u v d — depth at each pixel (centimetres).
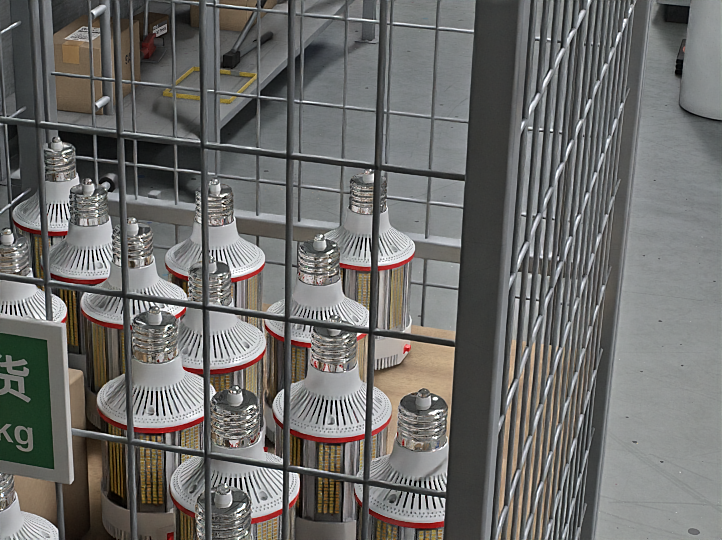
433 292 394.1
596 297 165.0
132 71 184.3
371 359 92.9
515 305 388.9
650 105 527.0
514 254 99.3
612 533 301.8
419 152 481.5
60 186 173.7
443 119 176.7
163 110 448.7
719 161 481.9
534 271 110.4
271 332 152.9
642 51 163.9
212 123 426.1
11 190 193.2
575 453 161.4
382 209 168.3
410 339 91.7
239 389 124.8
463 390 91.0
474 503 93.8
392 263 167.3
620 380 356.1
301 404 137.6
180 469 129.3
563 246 125.5
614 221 172.0
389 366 172.5
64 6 496.1
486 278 87.8
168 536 140.8
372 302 91.4
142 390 137.4
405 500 133.9
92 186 163.0
